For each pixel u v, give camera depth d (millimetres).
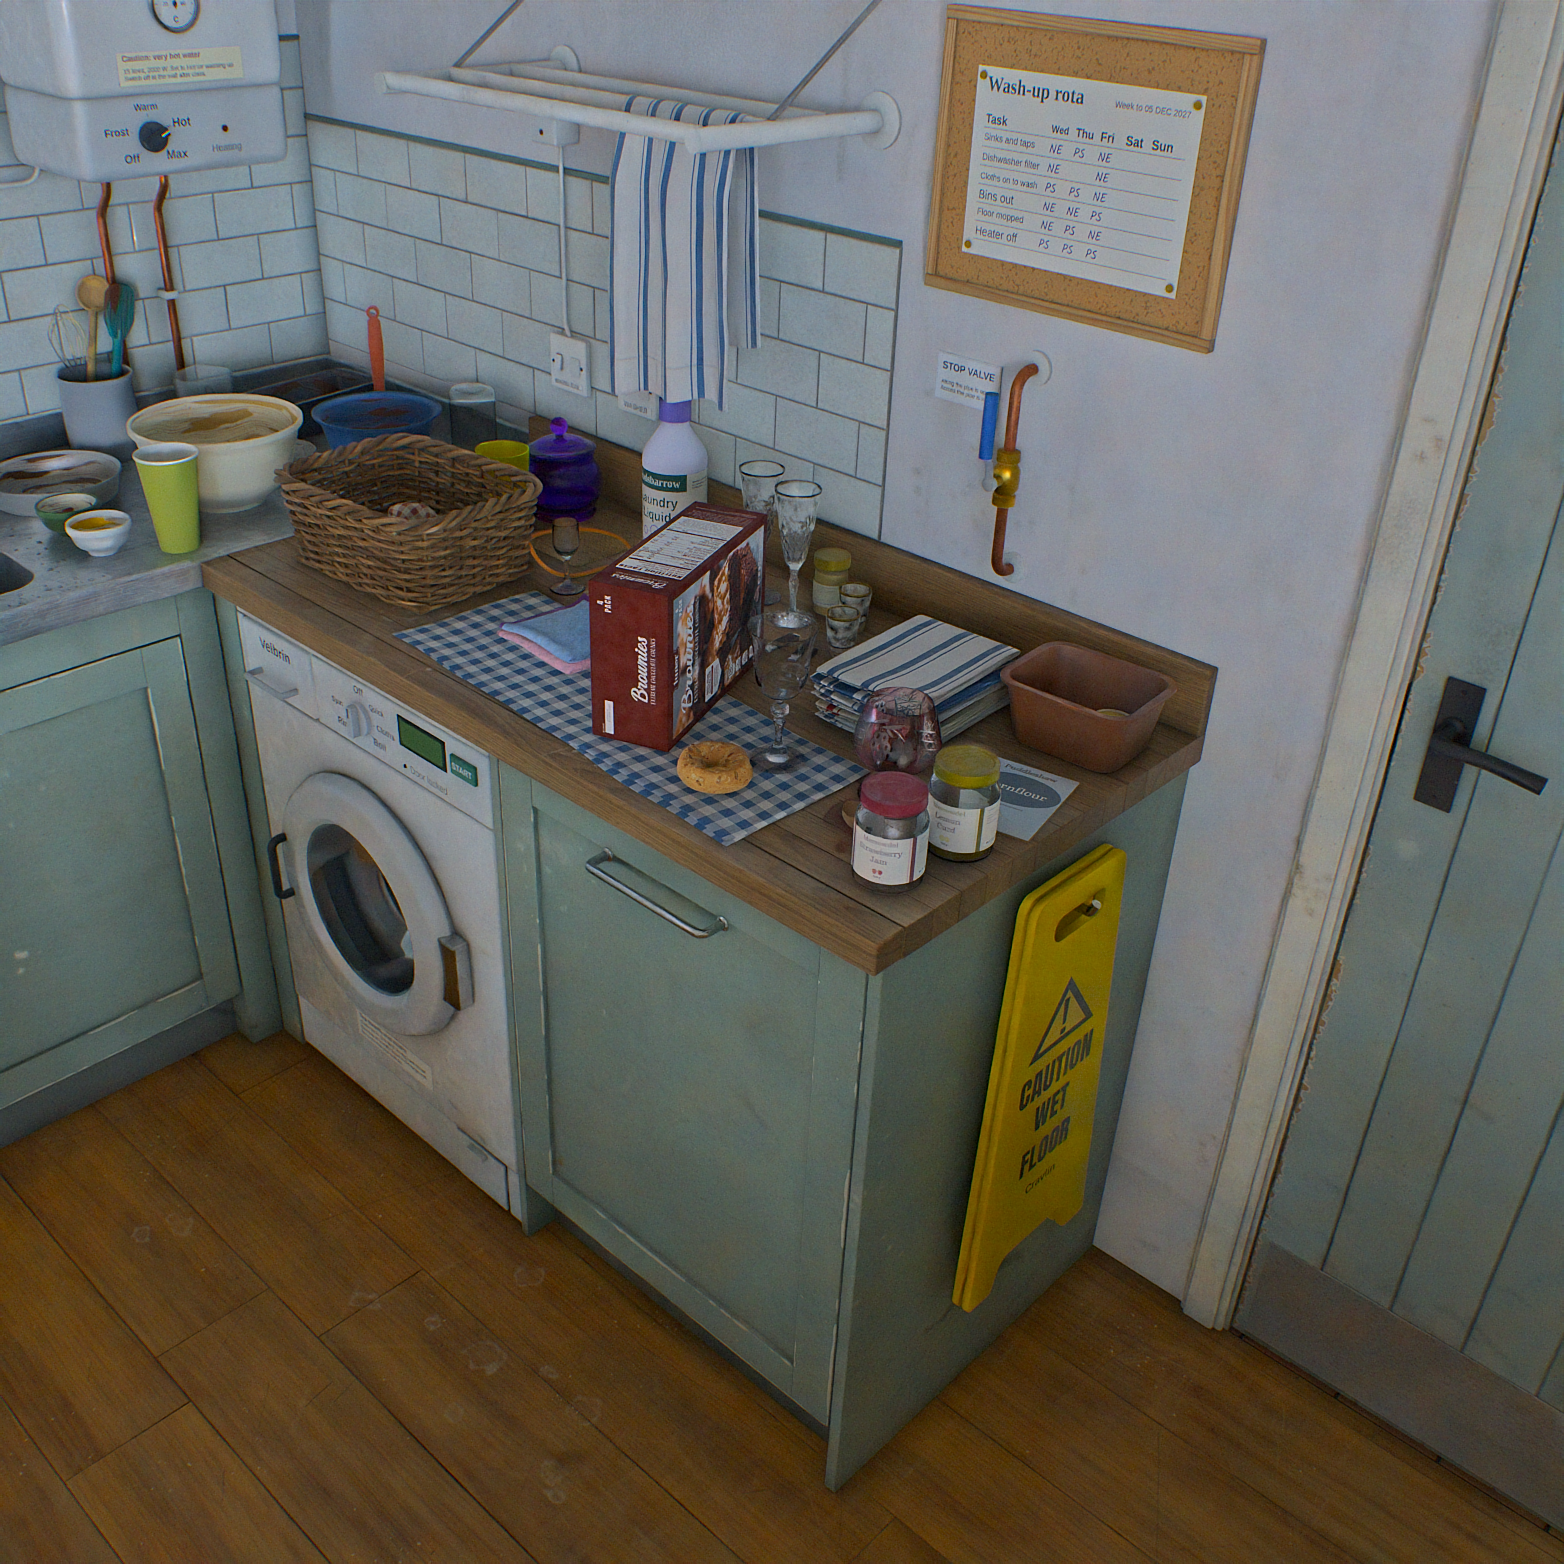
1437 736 1640
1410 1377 2036
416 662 1976
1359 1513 1985
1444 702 1672
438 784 2032
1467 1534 1962
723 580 1833
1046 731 1813
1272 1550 1936
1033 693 1786
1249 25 1557
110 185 2463
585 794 1748
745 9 1987
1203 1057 2087
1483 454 1553
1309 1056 1968
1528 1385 1913
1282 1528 1963
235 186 2683
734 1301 1999
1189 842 1977
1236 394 1714
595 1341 2177
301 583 2173
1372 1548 1942
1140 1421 2097
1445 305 1506
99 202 2480
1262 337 1669
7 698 2120
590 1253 2316
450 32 2393
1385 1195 1963
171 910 2465
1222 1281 2183
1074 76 1694
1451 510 1593
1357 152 1530
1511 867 1691
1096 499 1890
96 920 2369
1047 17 1686
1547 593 1559
